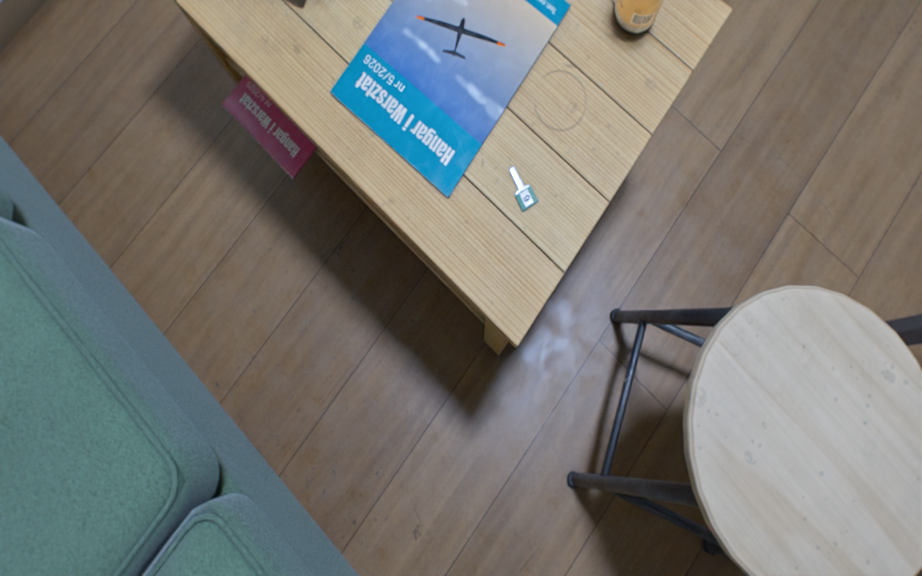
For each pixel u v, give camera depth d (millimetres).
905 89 1081
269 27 638
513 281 580
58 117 1091
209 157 1072
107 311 752
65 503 542
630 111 614
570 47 629
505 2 636
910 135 1064
